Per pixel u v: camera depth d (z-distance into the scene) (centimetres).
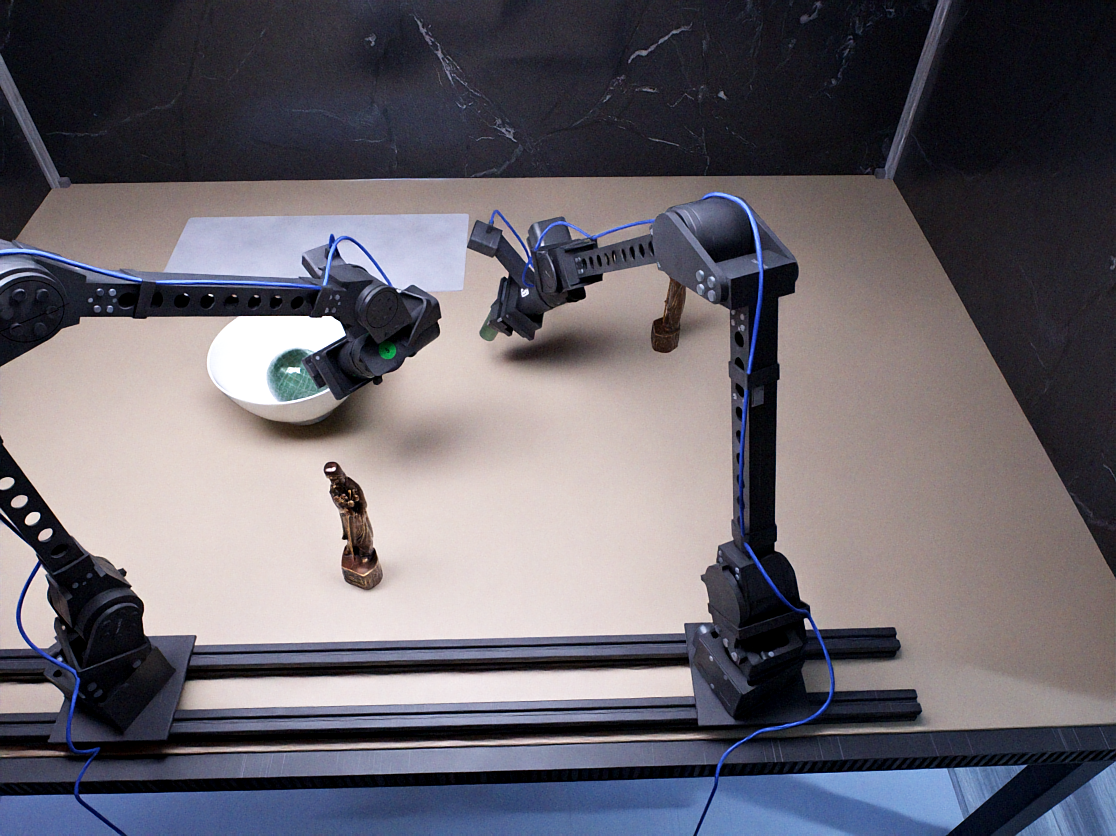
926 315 155.5
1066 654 108.8
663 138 180.7
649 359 146.4
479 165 184.0
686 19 162.0
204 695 103.9
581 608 112.8
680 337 150.5
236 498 124.8
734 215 78.5
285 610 112.1
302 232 171.2
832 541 120.6
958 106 157.8
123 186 182.9
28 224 172.8
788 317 154.6
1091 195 120.3
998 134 144.3
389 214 176.2
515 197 181.1
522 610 112.5
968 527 122.5
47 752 98.7
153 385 140.9
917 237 172.6
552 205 179.1
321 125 175.7
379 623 111.0
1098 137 118.4
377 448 131.8
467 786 162.3
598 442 133.2
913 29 164.7
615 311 155.2
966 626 111.5
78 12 156.7
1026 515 124.1
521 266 124.8
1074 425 125.4
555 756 99.5
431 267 163.5
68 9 156.3
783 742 100.9
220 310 82.3
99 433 133.4
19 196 170.6
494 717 99.3
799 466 130.2
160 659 98.6
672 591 114.8
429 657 104.4
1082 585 115.9
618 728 100.7
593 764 98.9
